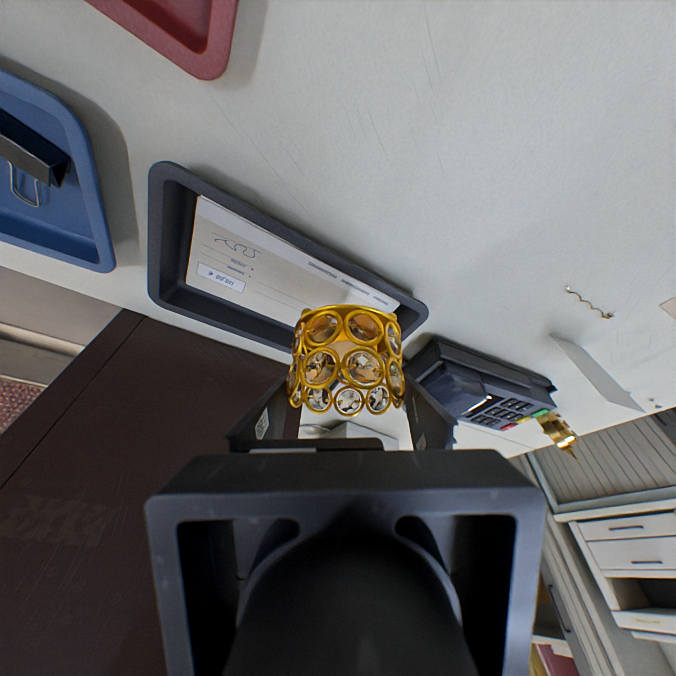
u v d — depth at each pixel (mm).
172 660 68
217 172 161
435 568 64
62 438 173
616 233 188
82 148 136
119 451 184
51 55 125
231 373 266
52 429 173
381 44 121
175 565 63
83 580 144
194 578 69
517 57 124
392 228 187
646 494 1017
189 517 62
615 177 162
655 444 1047
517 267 210
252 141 149
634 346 283
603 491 1138
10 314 1215
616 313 247
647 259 204
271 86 132
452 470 69
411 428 145
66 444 172
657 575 936
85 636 135
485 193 169
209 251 195
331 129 145
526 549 64
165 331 254
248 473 68
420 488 62
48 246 180
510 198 171
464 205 175
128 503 171
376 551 59
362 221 183
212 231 184
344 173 161
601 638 987
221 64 115
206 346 268
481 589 80
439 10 114
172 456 199
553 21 116
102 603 143
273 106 138
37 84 132
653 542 966
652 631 901
